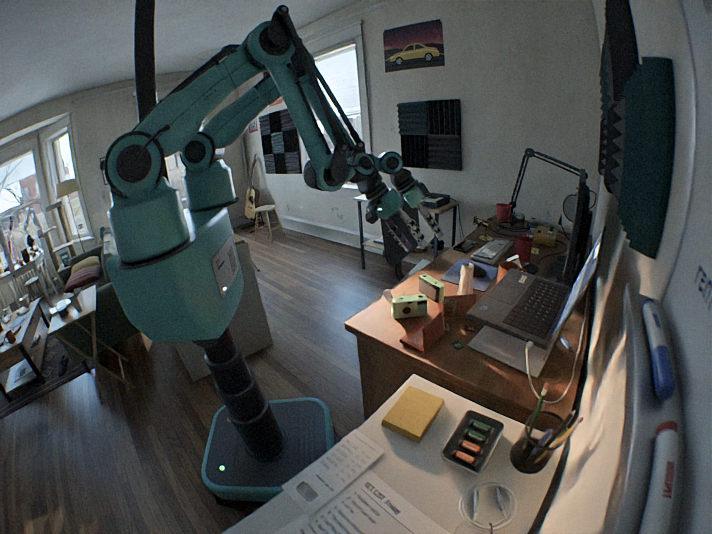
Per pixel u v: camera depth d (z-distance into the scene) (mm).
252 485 836
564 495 283
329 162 629
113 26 1315
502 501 340
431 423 526
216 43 2634
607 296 626
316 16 2427
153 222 403
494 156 2015
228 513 883
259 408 882
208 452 953
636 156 322
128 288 477
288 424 1107
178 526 772
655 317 172
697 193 137
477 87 1862
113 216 372
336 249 3477
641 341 173
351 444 501
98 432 1138
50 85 1593
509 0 1332
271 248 3693
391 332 854
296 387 1603
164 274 478
